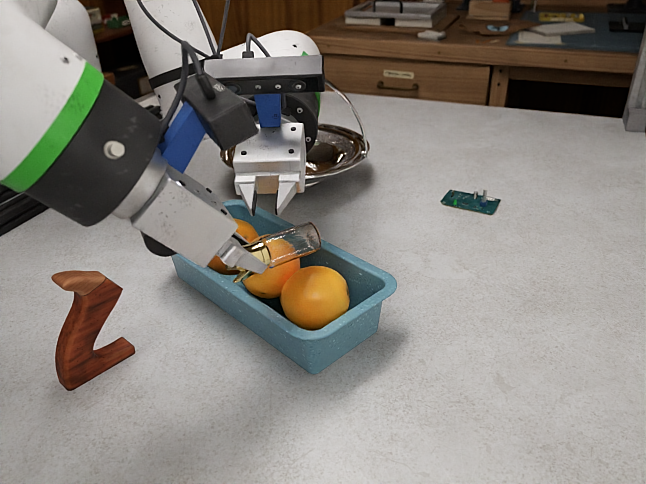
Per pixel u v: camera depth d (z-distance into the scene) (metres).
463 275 0.721
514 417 0.523
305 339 0.525
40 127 0.353
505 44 1.444
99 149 0.376
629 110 1.140
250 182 0.586
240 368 0.587
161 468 0.486
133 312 0.673
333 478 0.473
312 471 0.479
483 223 0.835
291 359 0.590
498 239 0.795
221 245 0.457
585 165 1.003
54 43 0.370
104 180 0.384
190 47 0.398
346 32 1.626
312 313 0.541
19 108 0.344
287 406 0.542
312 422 0.524
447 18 1.708
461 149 1.081
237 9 2.402
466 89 1.507
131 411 0.541
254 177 0.590
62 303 0.692
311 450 0.498
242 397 0.553
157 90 0.765
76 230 0.847
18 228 0.857
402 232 0.818
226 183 0.976
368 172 1.001
